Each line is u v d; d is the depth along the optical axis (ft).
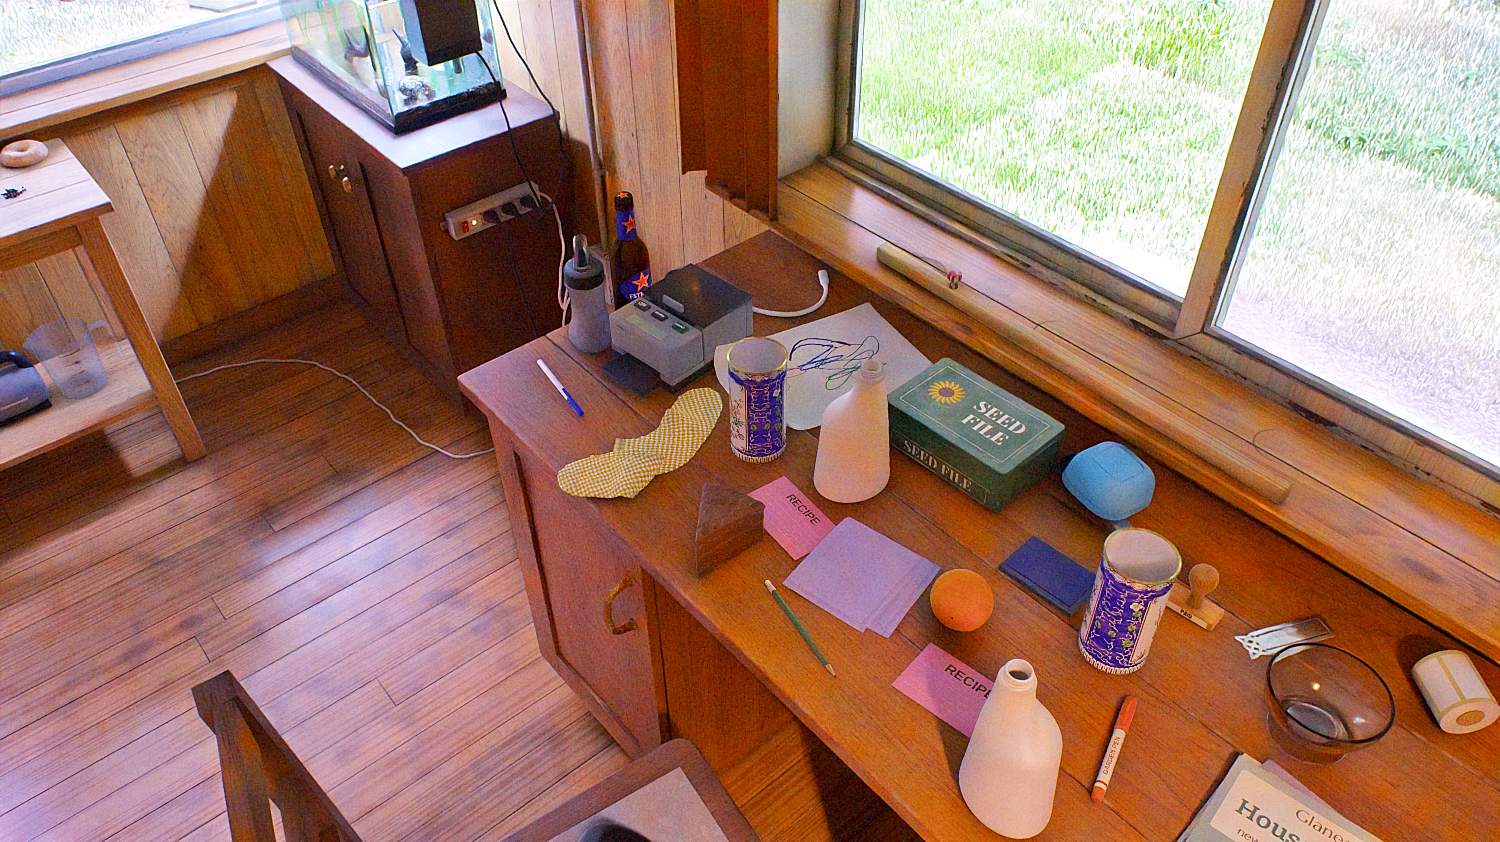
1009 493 4.595
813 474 4.826
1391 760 3.738
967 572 4.106
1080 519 4.598
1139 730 3.841
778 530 4.569
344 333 9.719
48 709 6.833
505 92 7.846
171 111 8.393
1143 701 3.929
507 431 5.138
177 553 7.796
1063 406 5.141
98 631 7.284
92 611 7.414
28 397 7.806
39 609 7.433
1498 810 3.596
